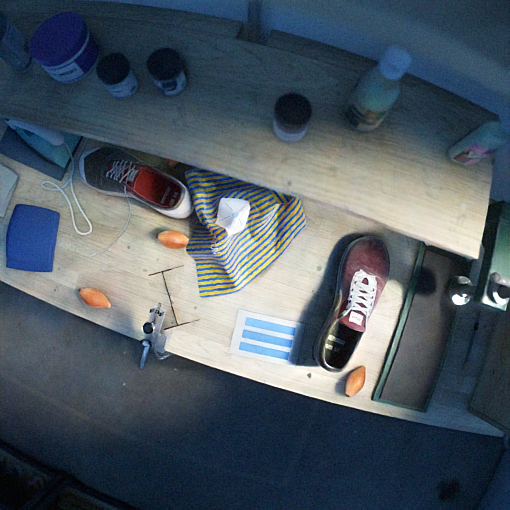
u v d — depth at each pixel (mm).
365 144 454
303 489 1637
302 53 464
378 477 1637
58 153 765
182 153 455
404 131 456
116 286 814
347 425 1660
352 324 699
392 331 803
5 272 817
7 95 465
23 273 817
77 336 1696
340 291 770
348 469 1643
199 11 468
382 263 759
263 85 461
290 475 1643
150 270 816
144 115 459
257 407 1670
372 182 451
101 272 816
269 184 452
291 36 466
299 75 461
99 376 1683
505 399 654
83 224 824
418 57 421
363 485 1635
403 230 447
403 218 448
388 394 775
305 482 1640
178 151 455
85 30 405
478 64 126
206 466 1649
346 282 753
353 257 762
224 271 785
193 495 1637
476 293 584
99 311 810
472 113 458
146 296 812
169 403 1673
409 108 458
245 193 767
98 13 473
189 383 1679
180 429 1664
